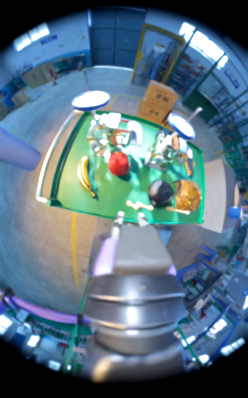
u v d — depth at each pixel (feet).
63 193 0.791
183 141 0.566
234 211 0.691
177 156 0.638
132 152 0.941
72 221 3.067
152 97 2.093
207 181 1.250
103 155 0.867
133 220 0.852
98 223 1.074
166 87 1.582
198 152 1.157
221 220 0.816
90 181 0.791
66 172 0.804
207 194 1.232
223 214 0.801
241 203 1.906
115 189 0.891
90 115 0.868
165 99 2.023
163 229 1.236
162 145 0.670
